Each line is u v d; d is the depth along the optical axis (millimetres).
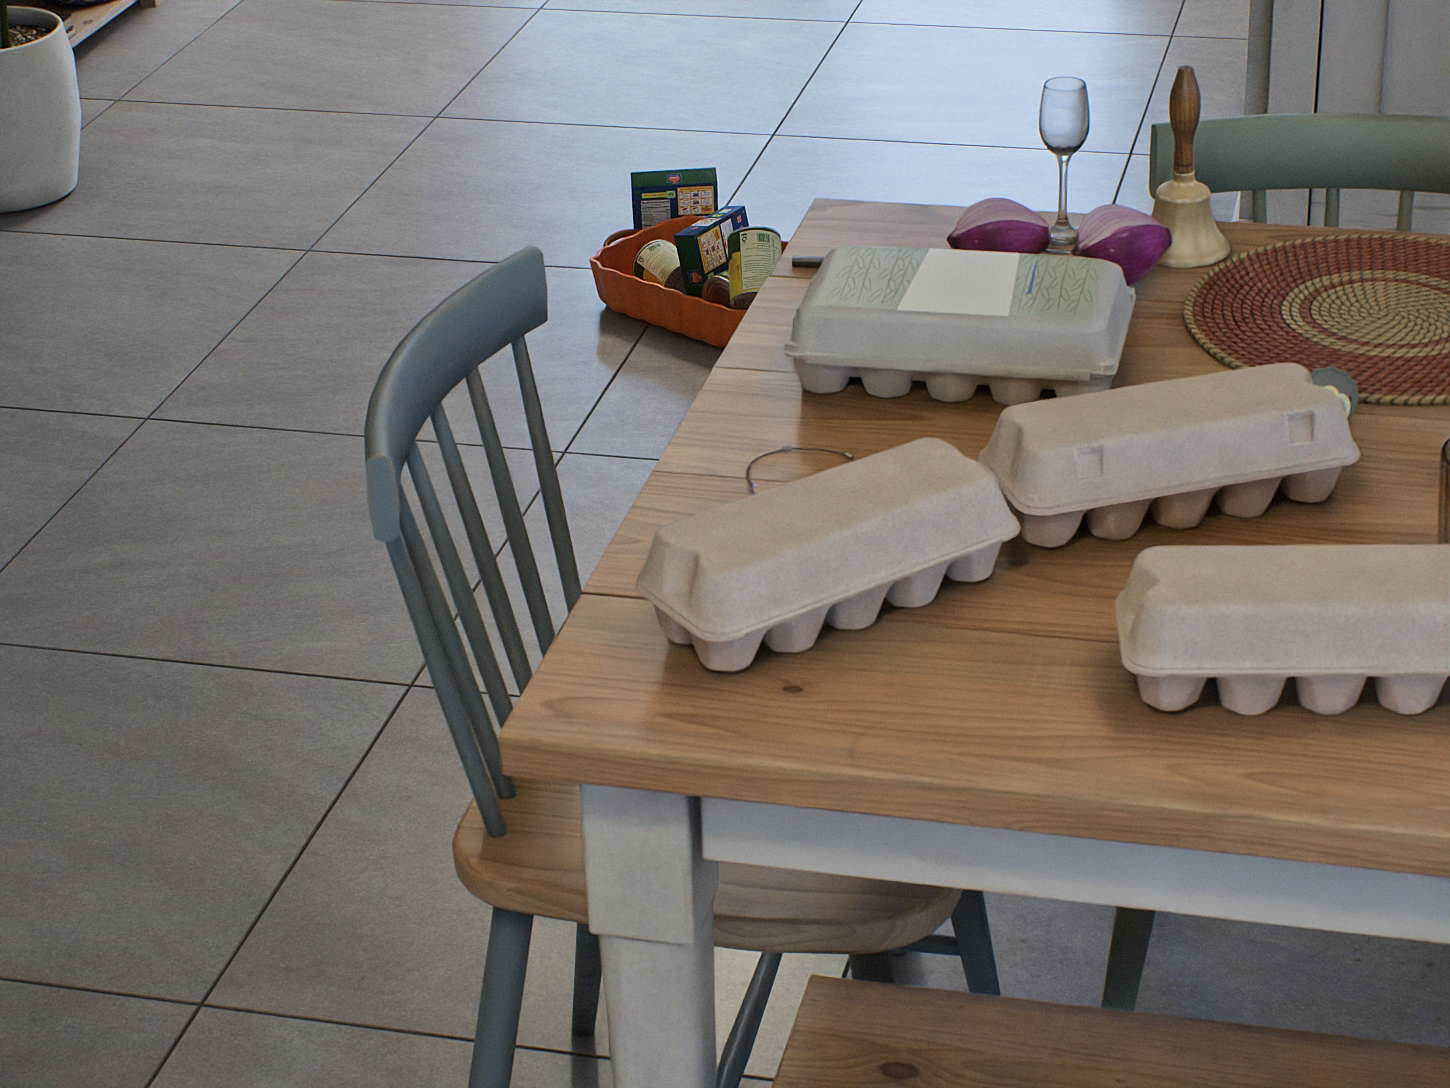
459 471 2232
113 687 3281
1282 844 1655
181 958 2818
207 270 4363
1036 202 4480
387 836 2993
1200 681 1726
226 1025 2721
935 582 1863
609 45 5231
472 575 3484
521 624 3374
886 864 1787
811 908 2091
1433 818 1638
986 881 1774
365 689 3256
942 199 4506
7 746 3177
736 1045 2395
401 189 4632
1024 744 1723
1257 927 2797
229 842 2994
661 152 4736
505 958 2206
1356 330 2216
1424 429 2074
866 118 4842
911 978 2746
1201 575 1736
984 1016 1973
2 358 4103
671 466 2067
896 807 1709
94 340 4147
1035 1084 1907
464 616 2219
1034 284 2156
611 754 1743
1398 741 1711
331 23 5406
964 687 1784
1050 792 1679
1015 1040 1948
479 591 3448
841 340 2130
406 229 4479
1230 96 4870
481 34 5315
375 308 4211
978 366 2107
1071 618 1854
